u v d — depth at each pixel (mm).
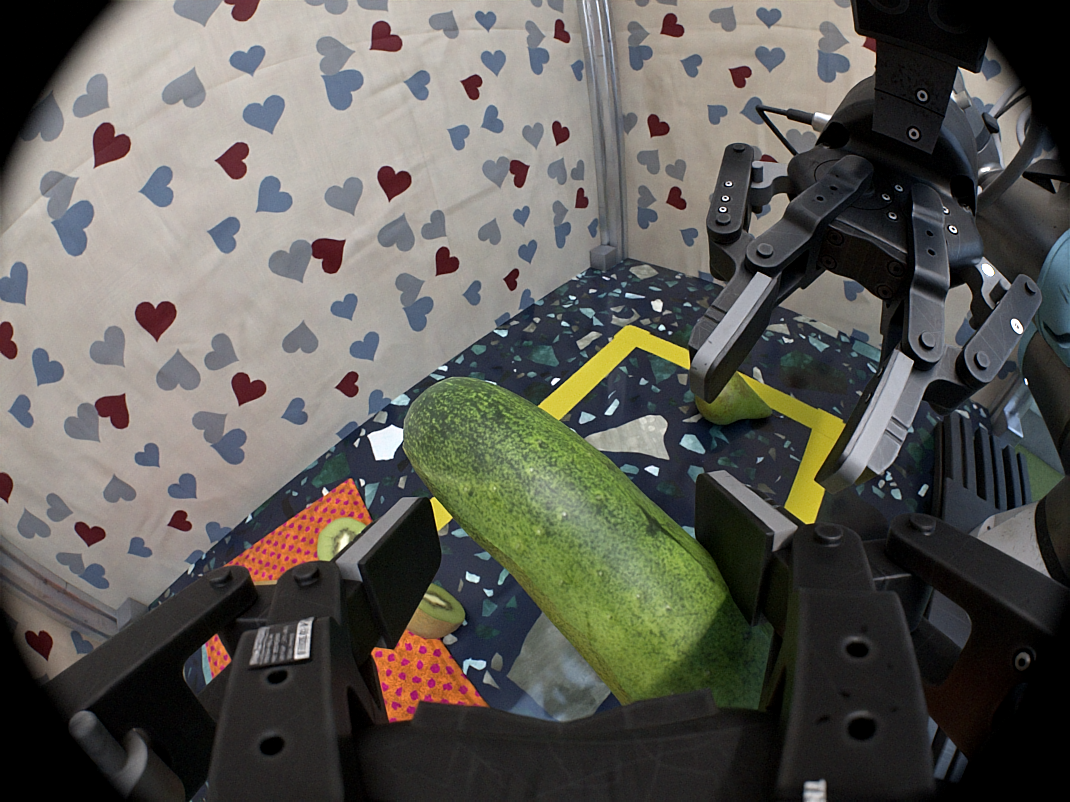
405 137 326
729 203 102
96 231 143
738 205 100
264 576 299
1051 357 93
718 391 100
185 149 177
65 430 161
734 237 100
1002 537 116
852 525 253
